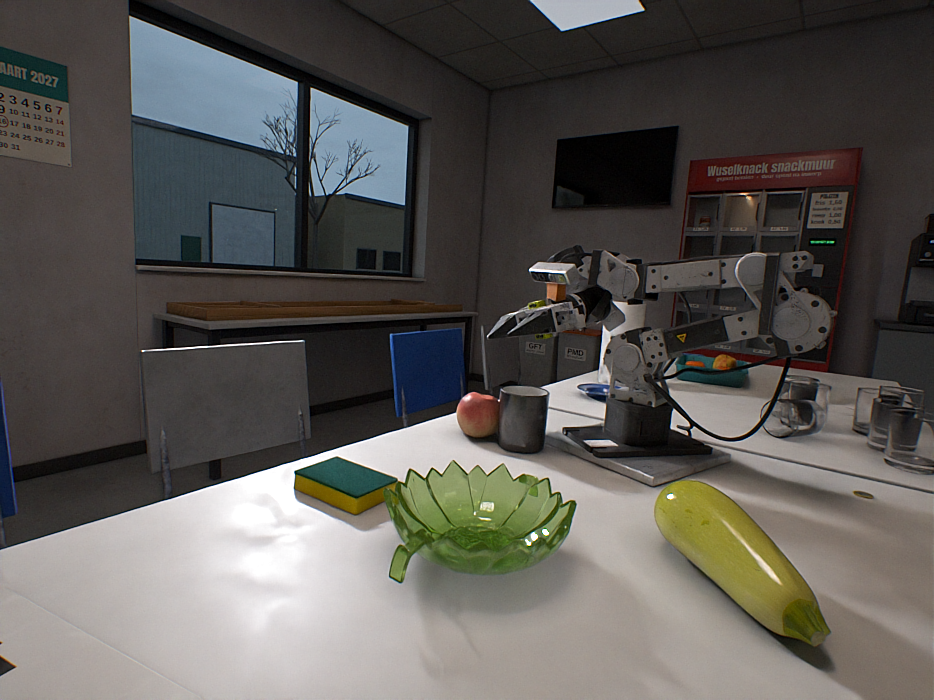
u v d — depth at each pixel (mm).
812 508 673
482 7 3221
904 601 475
